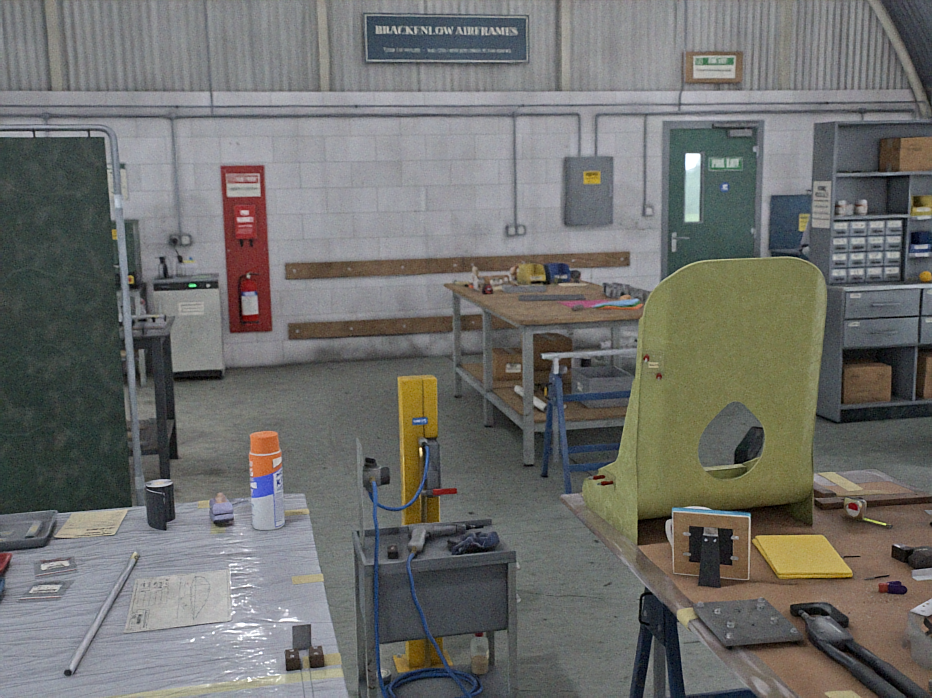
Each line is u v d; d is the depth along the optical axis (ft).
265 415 24.422
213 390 27.469
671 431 7.766
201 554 8.382
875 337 22.381
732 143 32.937
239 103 29.605
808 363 7.933
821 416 23.161
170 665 6.477
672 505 7.971
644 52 32.218
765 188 33.399
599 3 31.678
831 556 7.496
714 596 6.950
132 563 8.107
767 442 8.015
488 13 31.049
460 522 10.758
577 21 31.656
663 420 7.725
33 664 6.540
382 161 30.701
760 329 7.745
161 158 29.391
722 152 32.913
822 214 22.635
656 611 8.886
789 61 32.974
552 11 31.422
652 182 32.567
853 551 7.730
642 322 7.575
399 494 18.116
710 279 7.530
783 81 33.035
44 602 7.498
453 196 31.308
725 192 33.143
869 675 5.688
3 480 13.865
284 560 8.210
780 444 8.051
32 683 6.293
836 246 22.591
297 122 30.019
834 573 7.213
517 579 14.204
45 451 13.929
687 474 7.899
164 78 29.406
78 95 28.691
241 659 6.534
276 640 6.791
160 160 29.394
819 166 22.659
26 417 13.799
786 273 7.682
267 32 29.834
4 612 7.342
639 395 7.710
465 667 10.985
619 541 8.015
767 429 7.985
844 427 22.265
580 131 31.686
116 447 14.101
